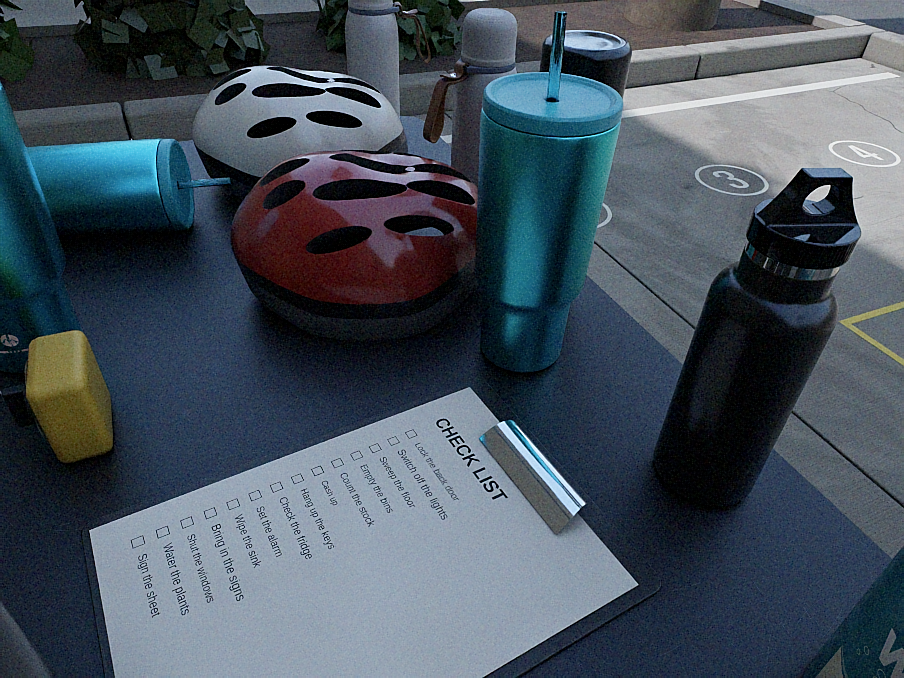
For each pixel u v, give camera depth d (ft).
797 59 12.767
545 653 1.276
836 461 4.940
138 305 2.108
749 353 1.282
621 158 9.148
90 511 1.502
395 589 1.362
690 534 1.511
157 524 1.464
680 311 6.363
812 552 1.488
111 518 1.477
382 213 1.879
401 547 1.439
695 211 7.993
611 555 1.444
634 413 1.810
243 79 2.521
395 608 1.330
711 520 1.544
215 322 2.055
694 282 6.770
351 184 1.929
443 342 2.019
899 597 0.960
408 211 1.905
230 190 2.635
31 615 1.311
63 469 1.591
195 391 1.814
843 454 5.013
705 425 1.431
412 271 1.927
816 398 5.471
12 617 0.936
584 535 1.481
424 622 1.310
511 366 1.893
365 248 1.871
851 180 1.146
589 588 1.380
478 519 1.503
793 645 1.319
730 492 1.524
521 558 1.429
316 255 1.877
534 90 1.566
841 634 1.123
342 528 1.472
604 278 6.768
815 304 1.234
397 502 1.532
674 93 11.360
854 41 13.110
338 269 1.884
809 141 9.856
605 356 1.996
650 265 6.996
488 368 1.933
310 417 1.753
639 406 1.832
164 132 8.837
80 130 8.421
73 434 1.543
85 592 1.351
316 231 1.862
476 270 1.789
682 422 1.488
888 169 9.148
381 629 1.296
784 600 1.394
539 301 1.703
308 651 1.258
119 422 1.715
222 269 2.287
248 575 1.375
